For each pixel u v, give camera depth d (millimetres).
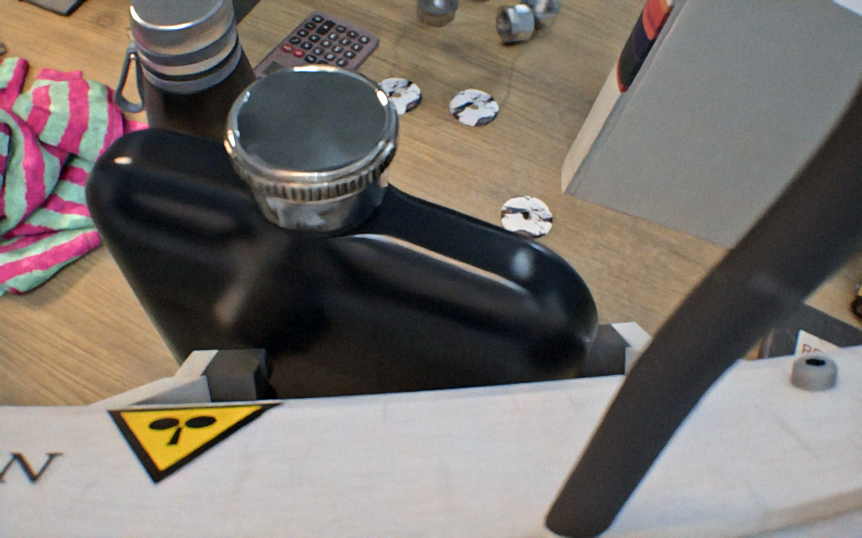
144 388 117
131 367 484
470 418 81
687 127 452
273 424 82
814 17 330
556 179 580
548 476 68
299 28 610
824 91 376
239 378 124
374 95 93
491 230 103
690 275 557
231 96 370
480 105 598
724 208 522
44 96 520
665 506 60
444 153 579
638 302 543
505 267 100
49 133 495
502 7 613
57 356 481
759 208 507
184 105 359
